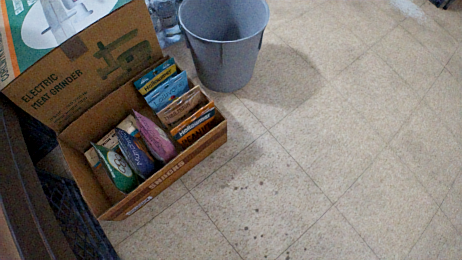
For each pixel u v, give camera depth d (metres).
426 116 0.792
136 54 0.612
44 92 0.484
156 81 0.641
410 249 0.620
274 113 0.781
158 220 0.656
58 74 0.480
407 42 0.929
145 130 0.549
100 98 0.643
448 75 0.874
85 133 0.657
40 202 0.370
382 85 0.834
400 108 0.800
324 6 0.983
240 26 0.759
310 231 0.650
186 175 0.705
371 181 0.702
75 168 0.572
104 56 0.543
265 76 0.832
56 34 0.441
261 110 0.784
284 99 0.800
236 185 0.697
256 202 0.680
